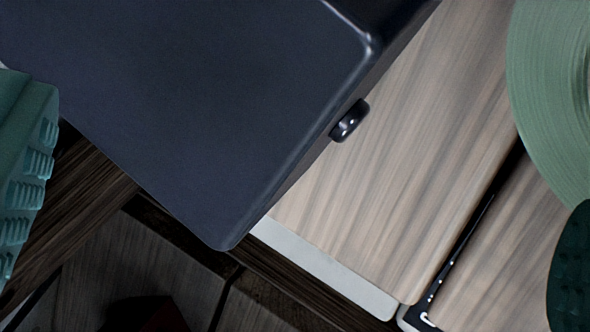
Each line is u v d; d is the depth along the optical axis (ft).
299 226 0.723
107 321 2.851
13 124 0.383
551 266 0.451
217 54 0.532
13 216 0.378
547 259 0.617
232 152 0.567
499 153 0.597
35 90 0.413
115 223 2.754
